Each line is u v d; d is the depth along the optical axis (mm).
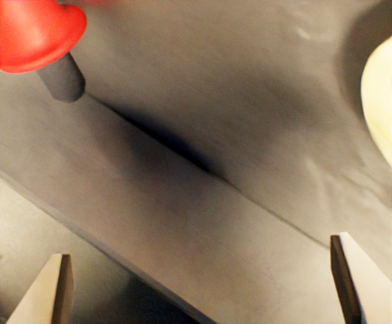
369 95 343
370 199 472
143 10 475
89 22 523
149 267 543
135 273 545
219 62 465
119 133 582
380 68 327
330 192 493
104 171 571
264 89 457
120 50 525
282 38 415
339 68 404
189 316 575
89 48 549
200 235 549
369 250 514
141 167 571
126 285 586
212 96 496
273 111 467
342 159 460
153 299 581
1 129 587
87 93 597
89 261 594
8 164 576
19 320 225
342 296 235
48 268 244
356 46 385
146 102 554
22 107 593
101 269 591
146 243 549
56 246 600
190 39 466
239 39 438
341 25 381
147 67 519
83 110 590
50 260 247
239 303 530
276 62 432
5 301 586
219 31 444
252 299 531
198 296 533
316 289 532
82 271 591
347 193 482
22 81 602
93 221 557
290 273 537
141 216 557
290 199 529
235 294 533
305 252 542
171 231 552
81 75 525
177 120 546
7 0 483
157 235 551
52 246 600
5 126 588
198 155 564
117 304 581
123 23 499
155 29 481
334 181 481
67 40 494
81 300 583
